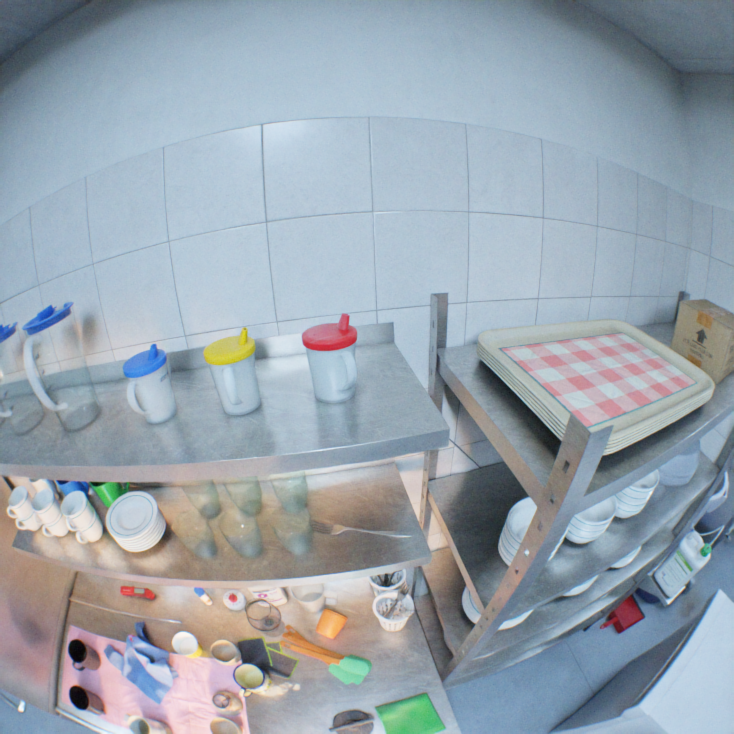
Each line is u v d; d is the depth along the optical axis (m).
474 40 0.430
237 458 0.400
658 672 0.462
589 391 0.478
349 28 0.393
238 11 0.323
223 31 0.342
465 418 0.816
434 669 0.679
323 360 0.626
